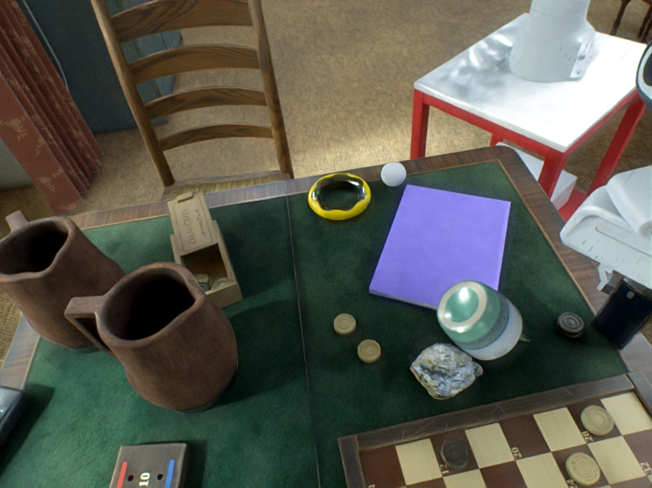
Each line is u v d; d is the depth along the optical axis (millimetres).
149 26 1046
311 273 679
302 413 541
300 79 2471
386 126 2102
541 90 986
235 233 751
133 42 2001
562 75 990
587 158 1816
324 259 694
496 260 646
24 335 661
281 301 651
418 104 1094
